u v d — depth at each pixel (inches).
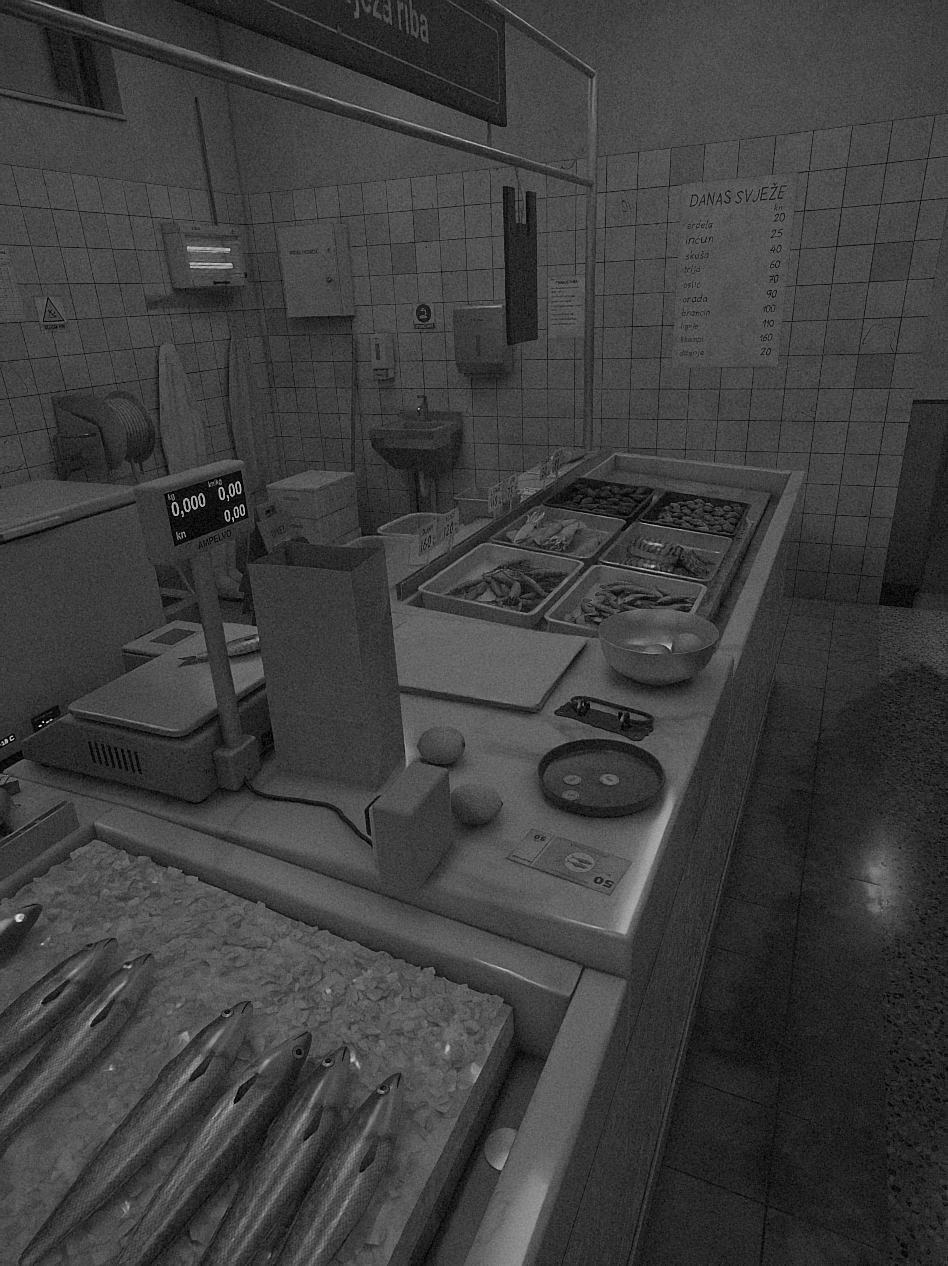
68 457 152.52
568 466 121.56
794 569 167.22
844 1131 64.09
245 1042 32.14
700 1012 74.68
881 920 84.33
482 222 166.73
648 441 169.49
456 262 171.90
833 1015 73.89
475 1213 29.64
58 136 144.51
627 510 95.52
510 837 39.99
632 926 34.22
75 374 152.49
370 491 201.75
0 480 141.68
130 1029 32.15
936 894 87.63
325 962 35.78
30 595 119.46
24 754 47.76
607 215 156.81
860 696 128.57
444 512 195.45
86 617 128.78
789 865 92.60
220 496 39.89
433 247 172.71
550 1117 28.60
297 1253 24.64
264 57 172.74
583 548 85.43
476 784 40.61
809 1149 62.89
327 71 168.51
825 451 156.69
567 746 46.36
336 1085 29.00
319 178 177.53
